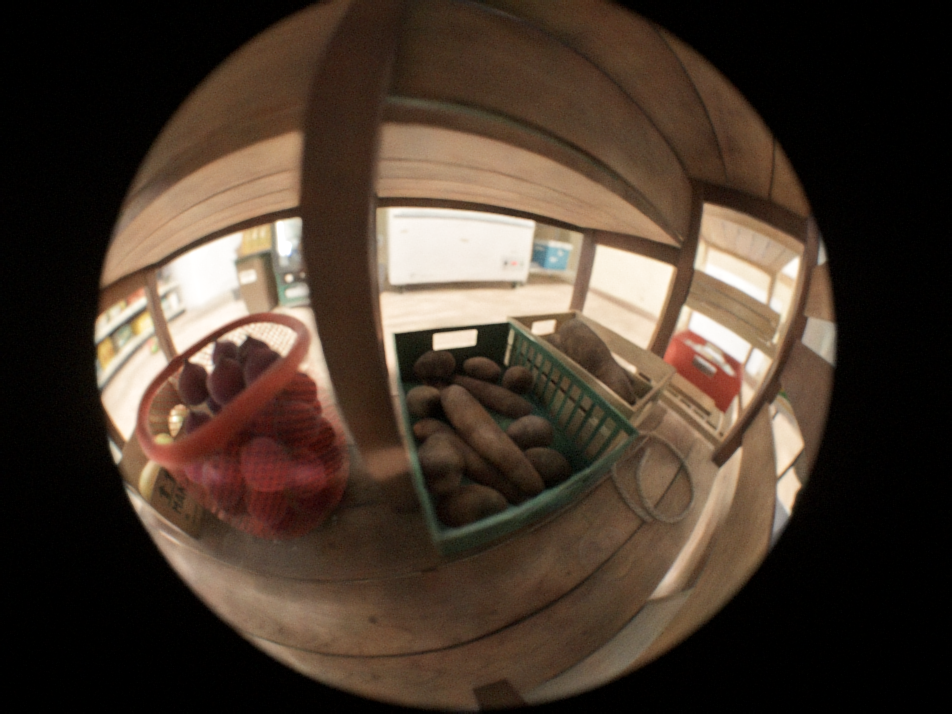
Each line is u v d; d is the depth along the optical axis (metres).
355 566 0.158
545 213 0.512
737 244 0.328
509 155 0.156
